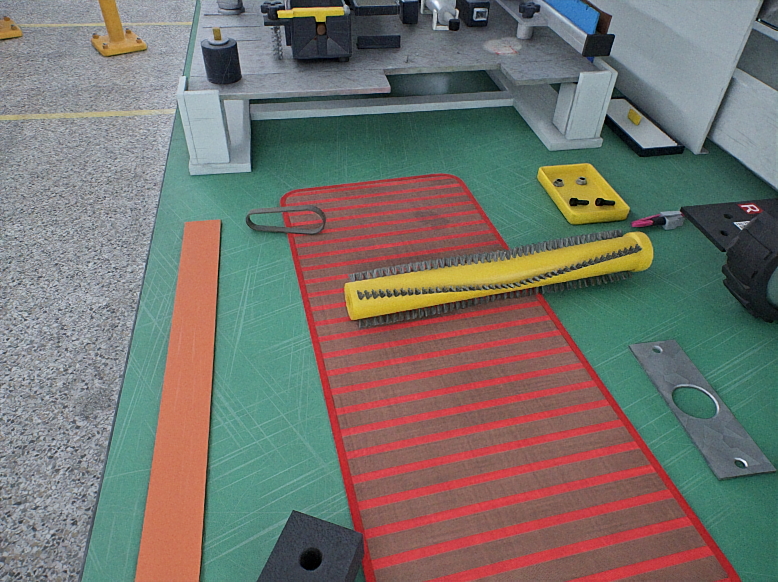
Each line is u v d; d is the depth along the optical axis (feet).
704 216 1.937
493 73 3.273
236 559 1.262
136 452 1.454
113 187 7.195
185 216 2.226
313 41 2.671
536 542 1.295
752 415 1.581
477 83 3.258
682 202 2.371
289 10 2.437
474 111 2.985
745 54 2.810
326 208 2.275
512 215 2.279
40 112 8.669
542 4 2.832
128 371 1.648
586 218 2.219
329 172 2.498
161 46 10.843
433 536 1.299
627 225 2.242
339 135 2.757
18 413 4.670
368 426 1.513
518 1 3.027
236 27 2.907
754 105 2.393
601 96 2.567
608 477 1.419
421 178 2.461
